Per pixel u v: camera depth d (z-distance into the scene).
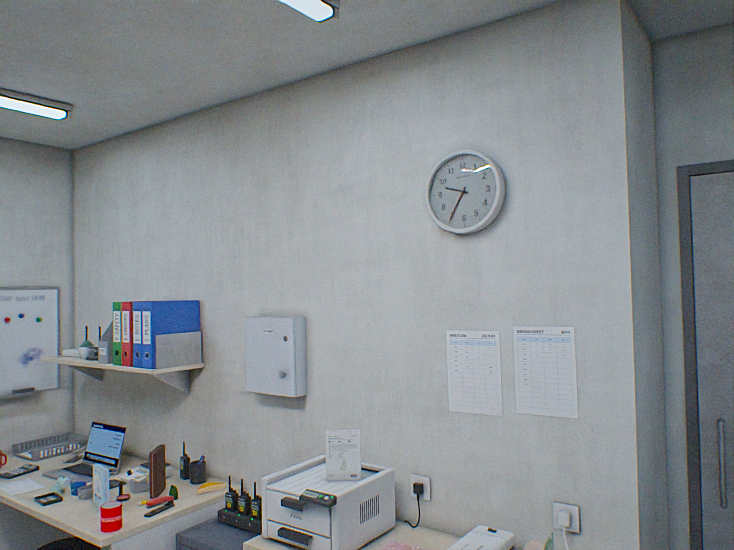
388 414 2.289
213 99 2.825
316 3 1.787
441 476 2.148
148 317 2.732
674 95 2.209
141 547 2.298
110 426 3.100
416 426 2.214
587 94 1.863
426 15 1.999
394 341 2.278
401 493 2.248
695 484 2.143
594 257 1.843
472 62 2.102
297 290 2.581
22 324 3.443
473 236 2.089
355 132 2.407
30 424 3.470
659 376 2.127
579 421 1.861
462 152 2.069
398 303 2.270
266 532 2.092
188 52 2.264
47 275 3.586
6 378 3.360
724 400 2.100
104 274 3.501
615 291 1.804
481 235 2.071
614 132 1.813
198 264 2.984
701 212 2.153
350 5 1.917
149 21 1.997
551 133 1.929
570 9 1.898
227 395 2.839
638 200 1.923
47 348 3.557
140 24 2.017
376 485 2.088
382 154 2.326
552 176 1.925
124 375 3.360
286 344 2.496
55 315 3.604
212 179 2.931
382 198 2.322
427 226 2.200
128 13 1.935
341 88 2.454
